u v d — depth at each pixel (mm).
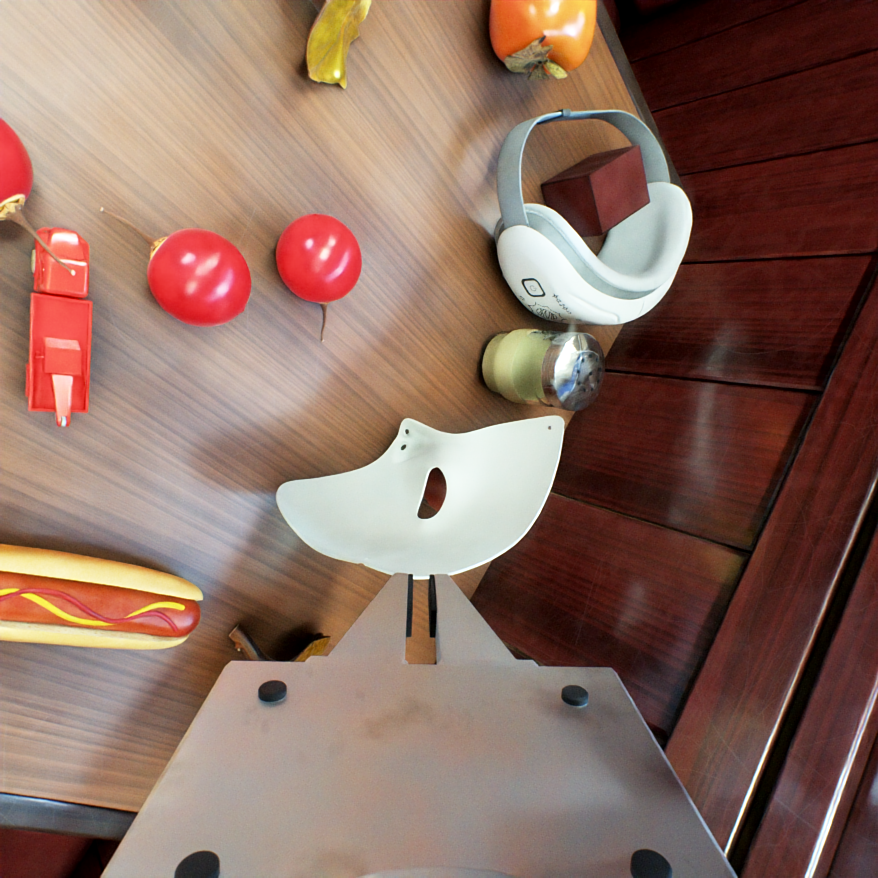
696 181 681
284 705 129
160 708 389
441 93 439
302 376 410
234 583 406
